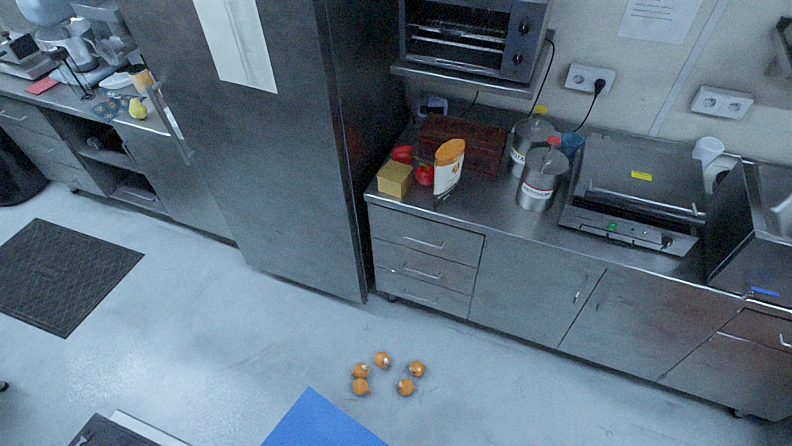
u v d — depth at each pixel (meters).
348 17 1.208
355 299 2.125
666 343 1.609
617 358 1.801
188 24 1.224
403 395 1.956
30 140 2.392
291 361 2.067
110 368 2.054
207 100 1.436
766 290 1.195
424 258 1.790
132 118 1.880
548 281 1.599
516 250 1.538
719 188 1.405
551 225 1.477
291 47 1.149
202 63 1.317
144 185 2.621
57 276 2.401
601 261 1.386
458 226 1.522
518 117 1.834
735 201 1.274
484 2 1.209
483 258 1.643
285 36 1.130
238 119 1.449
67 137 2.256
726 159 1.635
